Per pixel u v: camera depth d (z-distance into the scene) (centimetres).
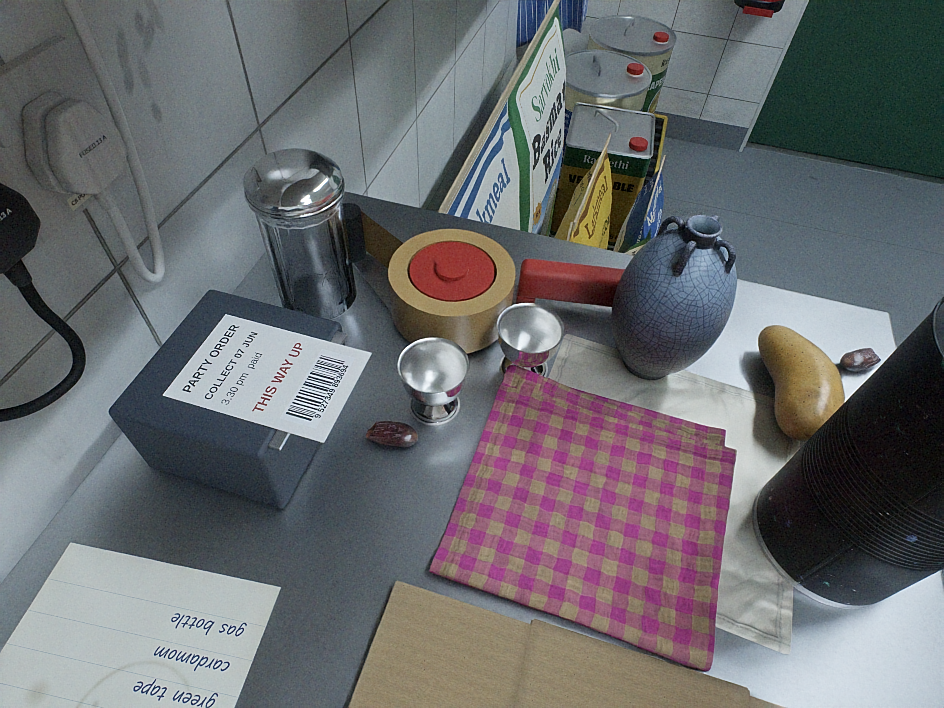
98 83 37.2
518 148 111.2
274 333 42.4
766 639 37.9
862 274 196.4
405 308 48.6
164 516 41.5
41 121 32.2
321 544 40.7
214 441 36.9
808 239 206.7
